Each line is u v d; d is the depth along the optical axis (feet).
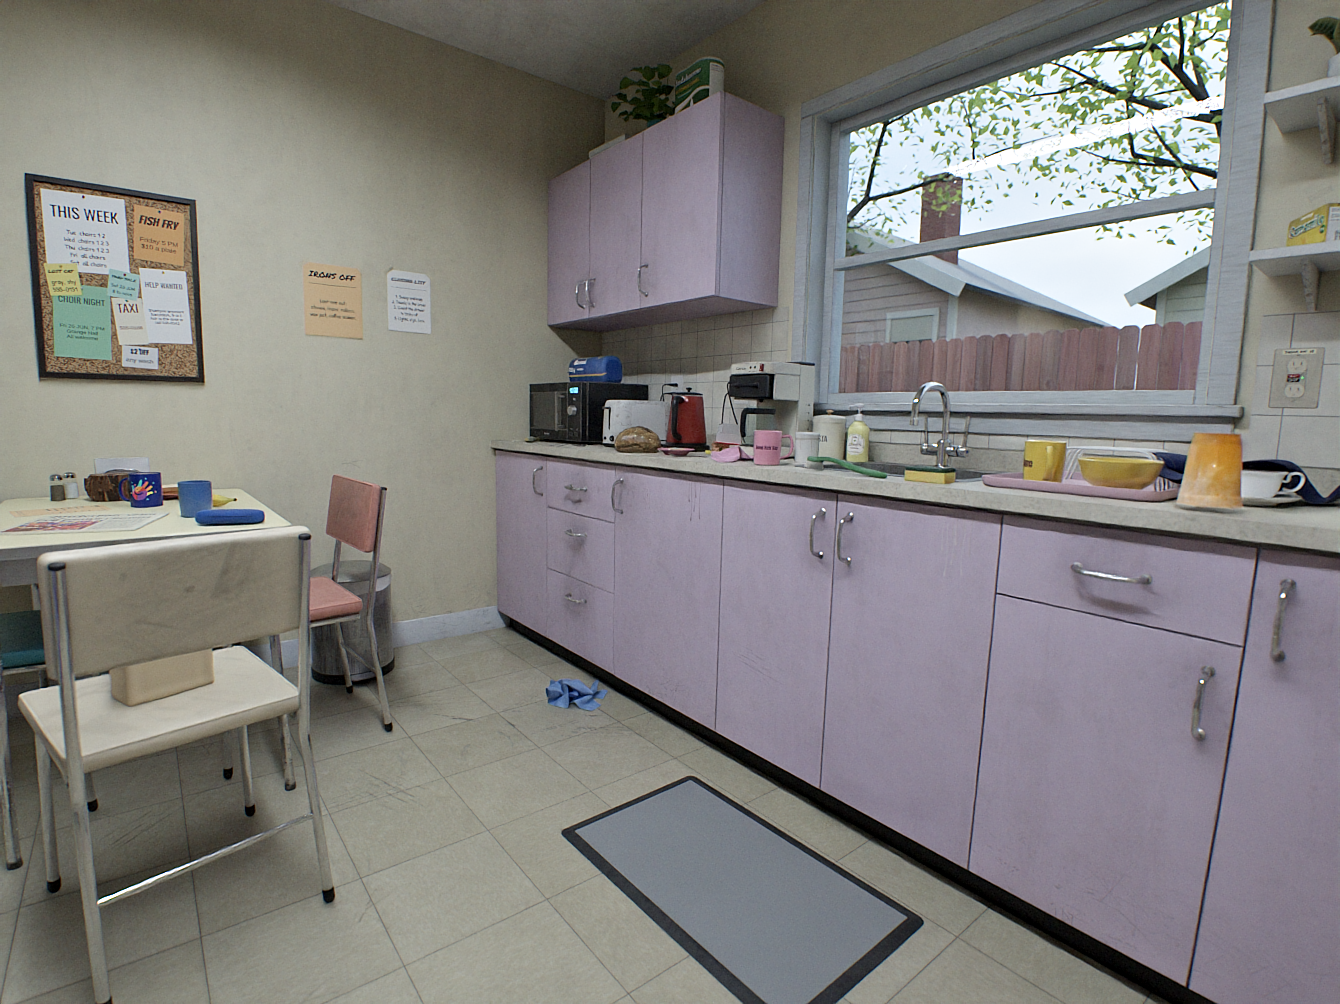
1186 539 3.512
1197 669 3.505
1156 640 3.649
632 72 9.837
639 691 7.990
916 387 21.722
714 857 5.140
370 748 6.711
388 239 8.953
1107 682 3.856
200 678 4.494
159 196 7.303
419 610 9.822
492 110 9.626
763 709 6.086
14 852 4.706
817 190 7.719
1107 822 3.893
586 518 8.270
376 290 8.936
